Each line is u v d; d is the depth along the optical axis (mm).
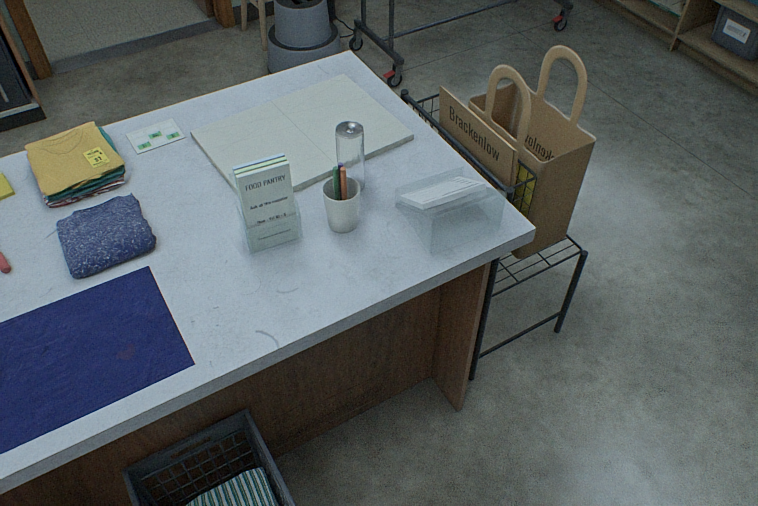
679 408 1972
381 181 1392
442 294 1714
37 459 972
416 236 1283
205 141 1454
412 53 3321
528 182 1498
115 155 1375
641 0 3500
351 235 1285
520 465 1850
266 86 1631
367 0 3698
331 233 1288
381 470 1839
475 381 2034
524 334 2154
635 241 2439
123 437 1412
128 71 3203
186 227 1298
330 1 3414
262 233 1227
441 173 1410
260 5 3179
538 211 1700
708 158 2766
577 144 1688
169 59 3277
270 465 1475
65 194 1325
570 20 3552
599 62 3269
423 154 1454
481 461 1858
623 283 2302
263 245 1251
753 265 2360
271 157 1146
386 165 1428
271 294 1184
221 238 1278
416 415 1954
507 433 1916
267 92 1614
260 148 1438
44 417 1017
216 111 1560
